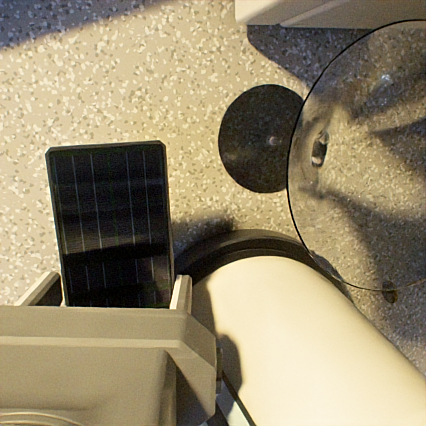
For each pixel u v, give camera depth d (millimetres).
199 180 319
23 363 165
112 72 285
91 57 279
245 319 248
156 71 292
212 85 305
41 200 291
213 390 185
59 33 271
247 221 338
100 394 152
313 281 282
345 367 200
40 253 299
